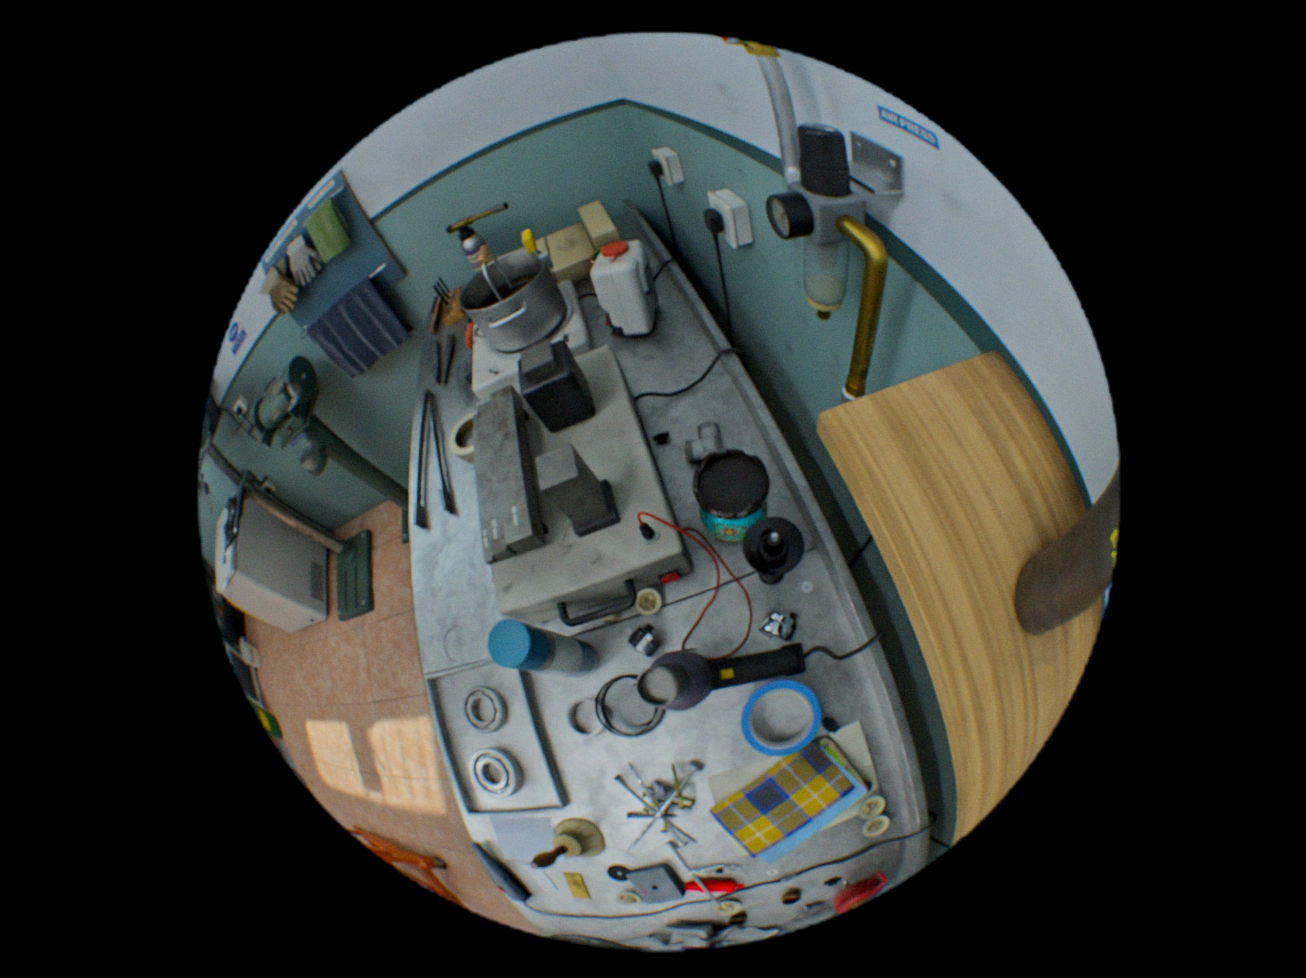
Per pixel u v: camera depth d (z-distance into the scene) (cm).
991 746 13.1
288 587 150.6
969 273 21.8
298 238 64.9
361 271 96.9
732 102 37.3
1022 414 20.3
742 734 51.8
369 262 95.8
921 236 25.1
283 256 67.6
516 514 54.3
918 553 19.0
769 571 48.6
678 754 52.3
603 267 72.8
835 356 54.0
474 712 58.9
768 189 46.7
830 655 52.5
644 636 56.3
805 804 43.3
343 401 138.6
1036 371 19.0
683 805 45.5
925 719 56.2
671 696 36.2
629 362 84.1
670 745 53.1
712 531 60.9
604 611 55.4
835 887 34.5
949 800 42.6
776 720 51.6
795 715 51.3
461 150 78.7
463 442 85.4
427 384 97.9
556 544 57.6
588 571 54.9
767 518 51.3
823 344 56.2
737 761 50.2
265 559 137.7
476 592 69.6
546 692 59.8
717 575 58.9
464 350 99.9
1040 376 18.7
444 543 75.5
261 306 77.7
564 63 58.7
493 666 62.9
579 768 53.6
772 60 16.9
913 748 40.6
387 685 155.5
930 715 53.8
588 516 54.3
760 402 67.6
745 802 45.5
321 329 99.8
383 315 109.9
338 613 171.7
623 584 58.1
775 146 37.3
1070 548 11.1
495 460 59.0
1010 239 14.5
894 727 43.5
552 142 88.0
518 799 52.1
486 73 49.7
